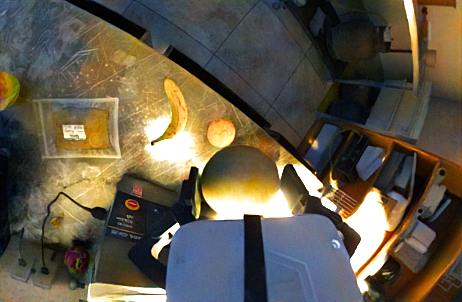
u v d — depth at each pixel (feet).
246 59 3.387
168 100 1.173
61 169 0.998
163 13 2.304
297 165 2.152
